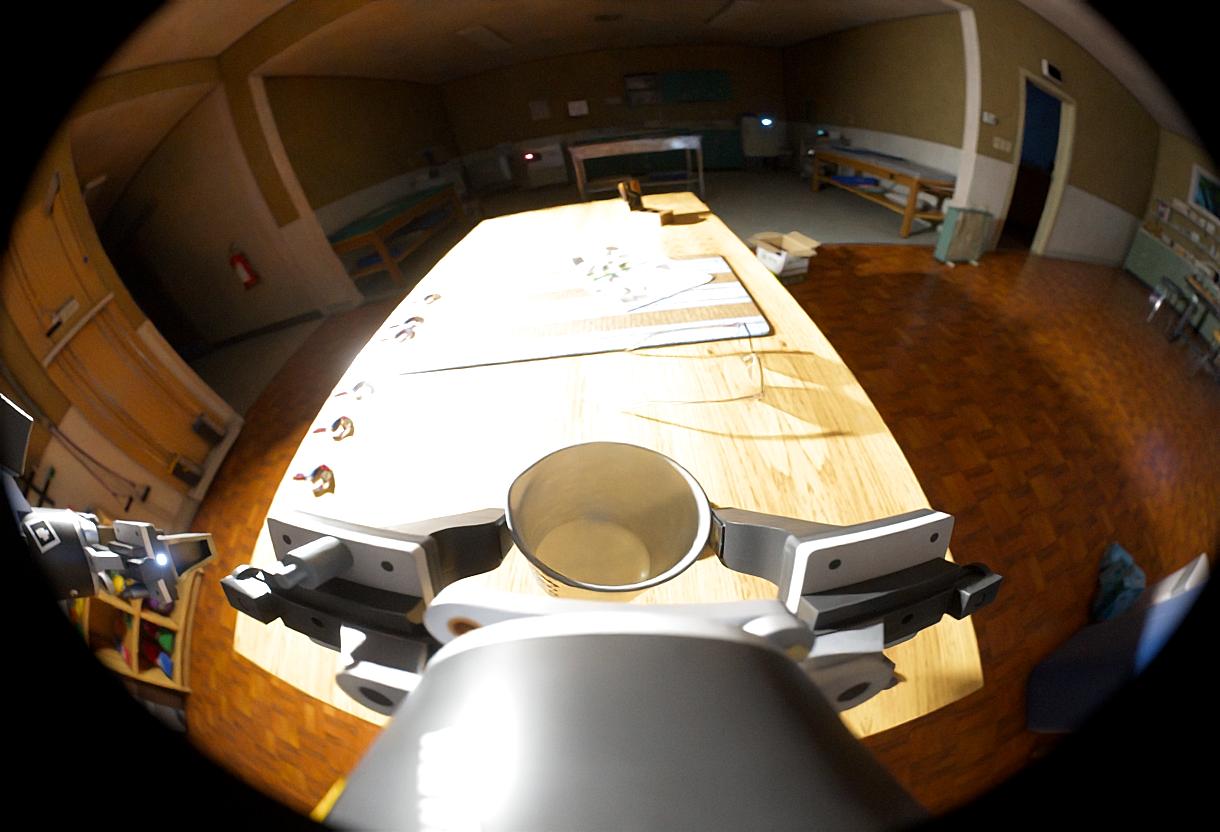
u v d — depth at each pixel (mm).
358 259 2906
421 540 60
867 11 1401
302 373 1898
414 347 554
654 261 684
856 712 113
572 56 3828
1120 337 1093
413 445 387
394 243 3053
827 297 1804
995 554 617
